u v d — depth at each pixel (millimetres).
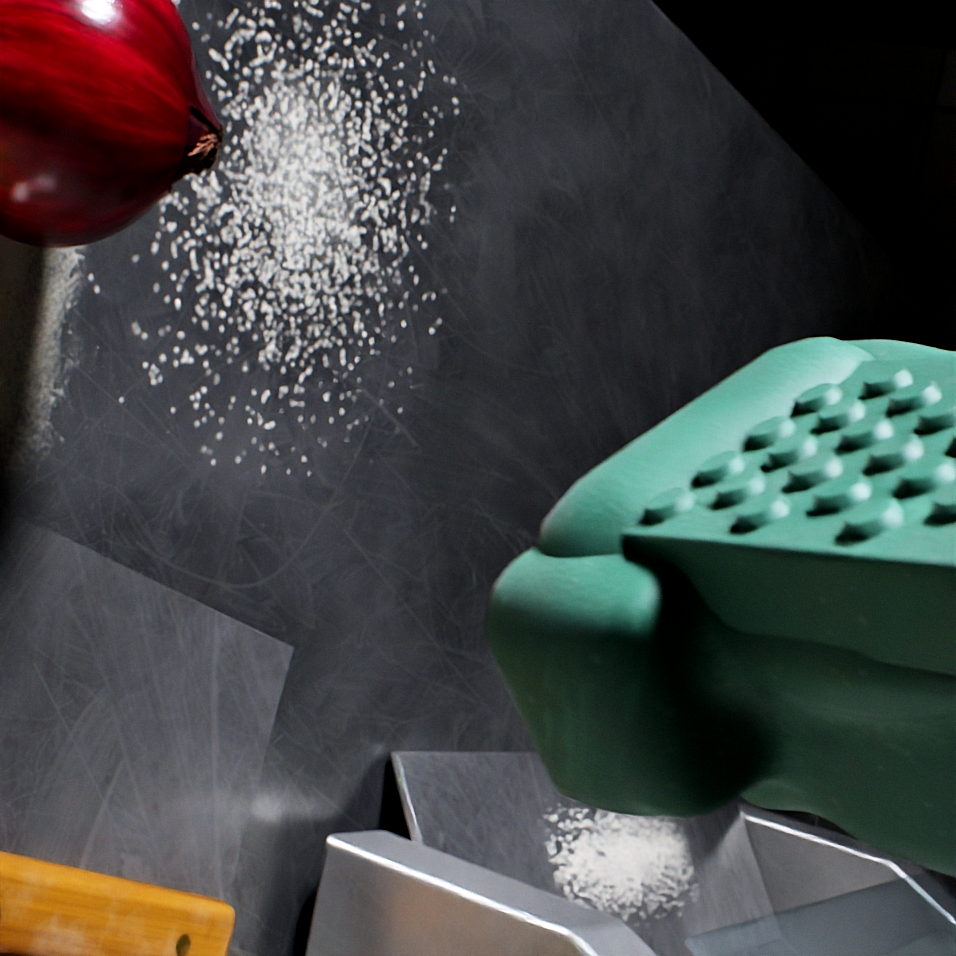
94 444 444
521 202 622
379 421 571
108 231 365
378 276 549
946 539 65
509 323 636
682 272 768
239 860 552
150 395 460
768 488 79
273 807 564
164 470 474
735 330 841
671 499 82
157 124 348
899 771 76
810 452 81
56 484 434
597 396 718
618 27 657
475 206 594
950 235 1236
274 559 534
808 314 932
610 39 654
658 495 83
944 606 64
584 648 79
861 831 83
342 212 522
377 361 561
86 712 458
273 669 542
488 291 616
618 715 80
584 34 634
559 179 644
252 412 505
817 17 1290
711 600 79
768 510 75
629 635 78
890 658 69
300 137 493
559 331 674
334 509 558
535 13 598
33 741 439
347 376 547
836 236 945
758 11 1313
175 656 493
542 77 614
